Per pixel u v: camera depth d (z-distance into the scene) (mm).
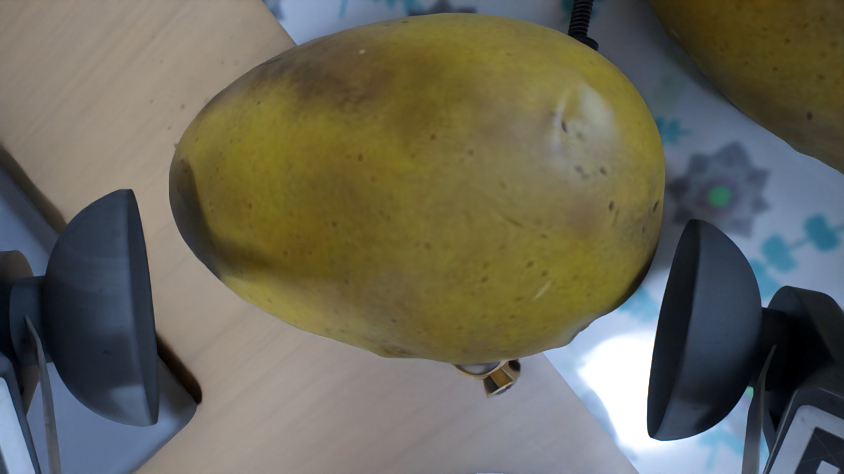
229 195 88
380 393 152
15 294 78
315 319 91
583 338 137
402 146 74
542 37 81
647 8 127
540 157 72
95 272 72
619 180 77
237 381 161
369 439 154
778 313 88
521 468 145
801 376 76
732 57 90
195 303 162
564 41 83
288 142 81
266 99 86
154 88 158
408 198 73
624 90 81
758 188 125
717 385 77
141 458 153
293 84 84
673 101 127
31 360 80
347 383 154
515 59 76
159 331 165
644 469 137
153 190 161
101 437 153
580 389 138
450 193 72
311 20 144
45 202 170
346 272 80
